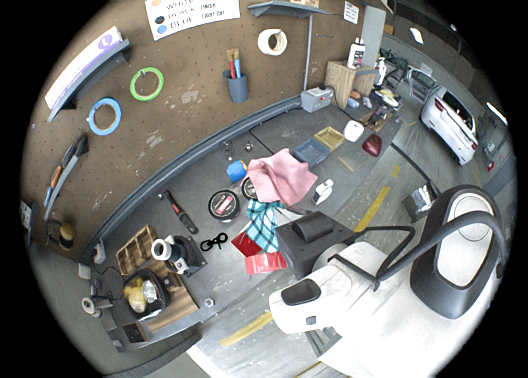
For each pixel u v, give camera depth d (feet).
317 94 2.514
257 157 2.228
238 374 2.223
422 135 7.136
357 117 2.752
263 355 2.682
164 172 1.942
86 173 0.915
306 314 0.314
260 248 1.564
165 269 1.424
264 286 3.824
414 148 6.370
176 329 1.087
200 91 1.481
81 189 0.916
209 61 1.244
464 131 3.446
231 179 1.956
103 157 1.045
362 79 2.998
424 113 6.478
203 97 1.569
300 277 0.534
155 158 1.668
